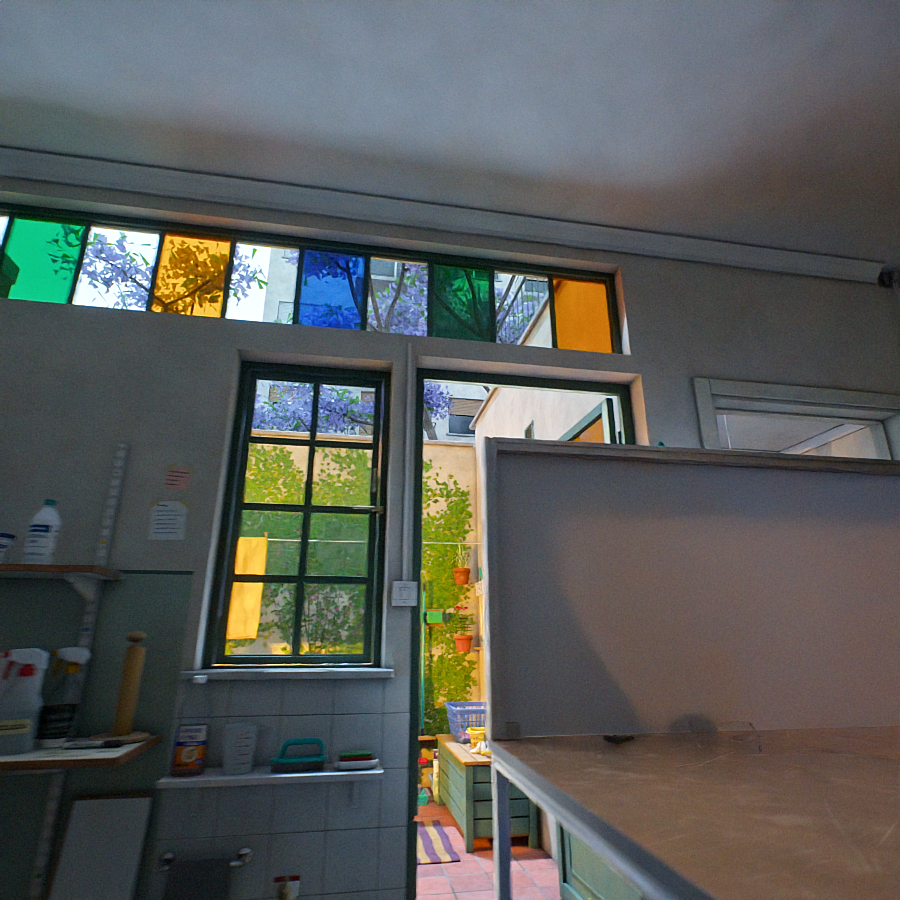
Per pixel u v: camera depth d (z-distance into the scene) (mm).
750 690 1587
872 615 1725
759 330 2474
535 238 2394
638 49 1697
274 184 2181
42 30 1643
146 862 1511
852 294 2644
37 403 1833
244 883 1535
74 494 1767
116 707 1513
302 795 1623
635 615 1600
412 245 2327
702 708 1549
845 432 4650
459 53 1708
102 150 2044
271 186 2186
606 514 1682
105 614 1678
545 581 1587
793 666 1631
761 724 1562
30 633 1629
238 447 1995
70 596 1676
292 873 1561
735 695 1576
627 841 707
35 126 1949
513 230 2375
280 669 1733
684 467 1777
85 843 1467
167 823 1546
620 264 2451
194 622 1714
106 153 2057
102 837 1479
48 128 1956
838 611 1710
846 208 2322
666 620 1610
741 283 2541
